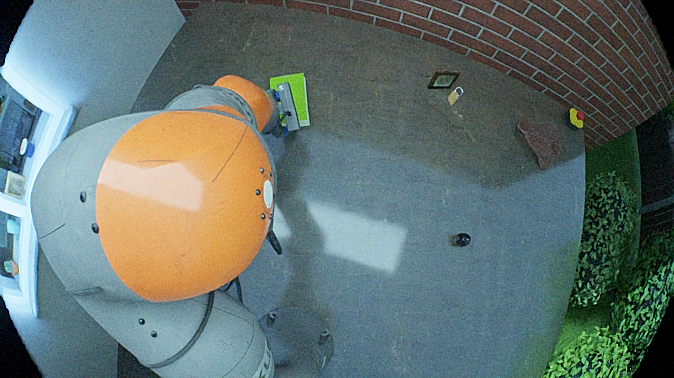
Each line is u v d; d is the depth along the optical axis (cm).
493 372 66.5
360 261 76.1
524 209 79.7
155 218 11.0
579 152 85.2
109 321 14.5
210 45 93.9
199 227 12.3
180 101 26.5
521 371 65.8
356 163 82.7
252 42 93.8
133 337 15.6
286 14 97.3
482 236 77.7
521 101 89.5
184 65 91.8
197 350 18.5
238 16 97.6
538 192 81.1
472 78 91.0
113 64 99.6
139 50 113.9
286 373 37.1
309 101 87.5
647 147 161.3
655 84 46.1
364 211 79.4
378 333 71.1
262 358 23.6
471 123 86.5
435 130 85.6
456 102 88.3
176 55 93.3
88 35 74.5
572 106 100.7
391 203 80.0
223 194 13.2
